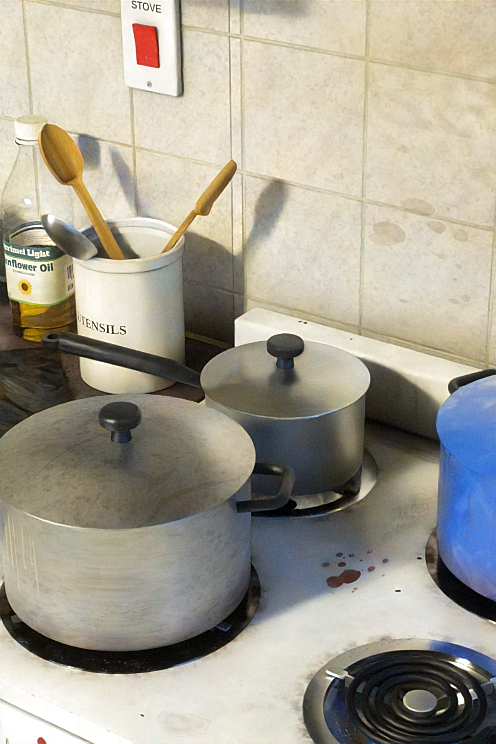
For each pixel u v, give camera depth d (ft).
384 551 4.739
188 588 4.201
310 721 4.043
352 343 5.438
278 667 4.249
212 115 5.640
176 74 5.618
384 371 5.324
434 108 5.109
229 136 5.632
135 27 5.604
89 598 4.160
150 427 4.393
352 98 5.274
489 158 5.064
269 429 4.813
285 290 5.757
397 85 5.155
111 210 6.100
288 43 5.340
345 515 4.919
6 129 6.257
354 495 5.014
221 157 5.690
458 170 5.147
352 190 5.417
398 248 5.400
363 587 4.575
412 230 5.339
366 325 5.606
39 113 6.121
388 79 5.166
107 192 6.076
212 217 5.822
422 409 5.293
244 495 4.292
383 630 4.391
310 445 4.845
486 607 4.474
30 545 4.174
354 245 5.502
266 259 5.752
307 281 5.682
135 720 4.061
